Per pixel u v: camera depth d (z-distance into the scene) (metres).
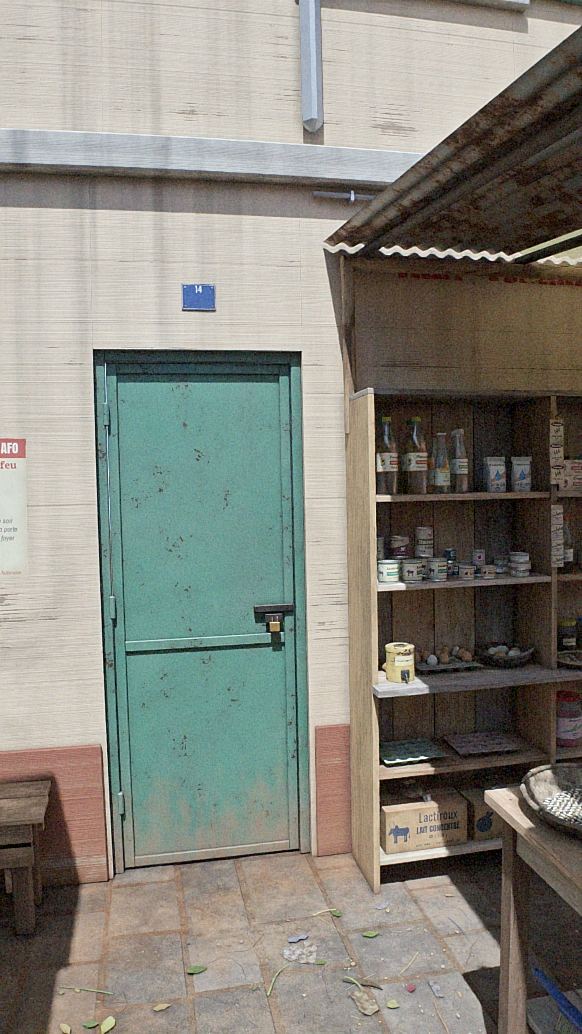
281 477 2.870
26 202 2.591
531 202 2.161
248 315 2.766
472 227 2.528
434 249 2.899
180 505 2.808
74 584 2.685
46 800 2.481
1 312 2.593
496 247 2.845
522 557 2.701
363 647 2.672
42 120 2.588
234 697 2.881
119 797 2.776
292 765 2.927
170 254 2.700
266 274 2.773
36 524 2.649
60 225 2.618
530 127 1.563
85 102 2.614
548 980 1.700
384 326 2.872
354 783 2.842
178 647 2.818
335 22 2.781
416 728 2.938
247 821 2.913
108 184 2.645
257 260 2.764
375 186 2.800
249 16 2.715
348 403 2.764
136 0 2.631
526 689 2.903
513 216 2.301
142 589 2.793
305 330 2.812
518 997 1.663
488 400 2.801
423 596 2.919
